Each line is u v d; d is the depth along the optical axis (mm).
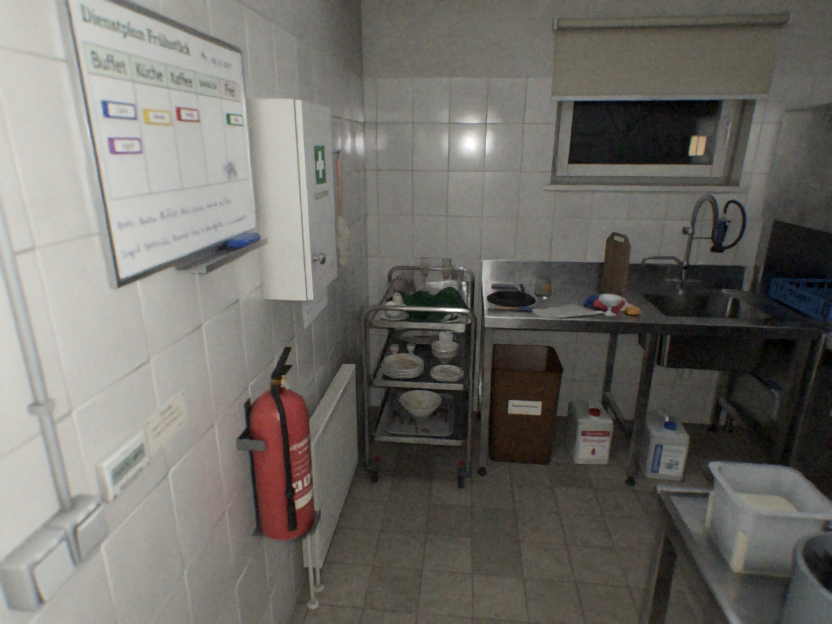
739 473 1082
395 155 2939
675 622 1912
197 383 1172
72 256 790
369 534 2319
